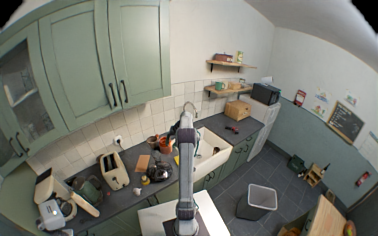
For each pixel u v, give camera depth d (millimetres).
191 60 1056
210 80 1346
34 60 185
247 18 958
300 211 1511
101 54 412
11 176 305
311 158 1890
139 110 1074
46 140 433
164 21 460
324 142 1541
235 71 1492
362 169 832
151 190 904
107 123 947
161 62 632
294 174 2089
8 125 204
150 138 1225
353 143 964
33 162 583
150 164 1086
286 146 2351
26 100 360
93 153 1000
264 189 1383
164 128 1385
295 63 1414
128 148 1233
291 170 2169
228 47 1166
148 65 607
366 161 735
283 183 1952
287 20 809
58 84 351
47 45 193
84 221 662
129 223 1032
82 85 449
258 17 998
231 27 981
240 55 1122
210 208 843
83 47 334
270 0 516
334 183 1477
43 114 518
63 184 857
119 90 593
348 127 998
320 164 1727
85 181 686
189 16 717
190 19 744
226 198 1808
